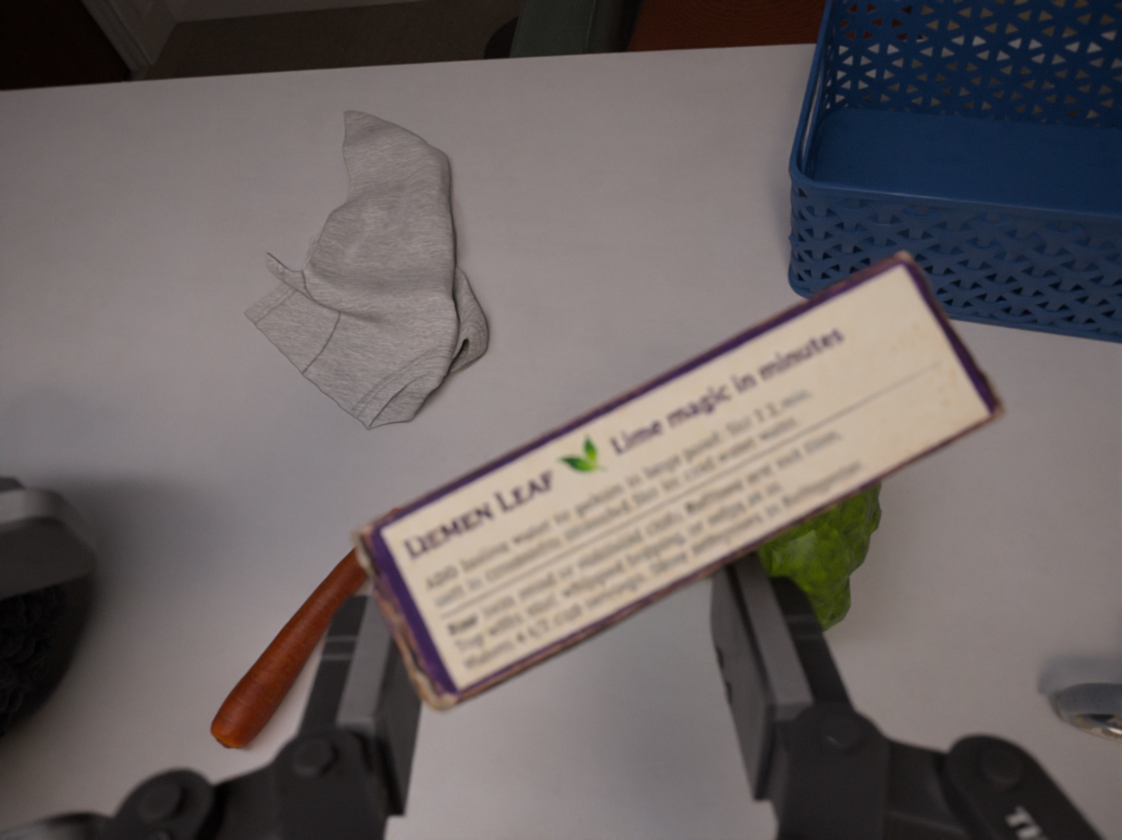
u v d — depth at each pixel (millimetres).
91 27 2113
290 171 735
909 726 433
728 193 632
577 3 1079
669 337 578
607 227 637
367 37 2132
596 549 109
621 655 478
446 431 573
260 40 2214
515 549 109
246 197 729
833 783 101
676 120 680
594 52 1063
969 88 599
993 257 483
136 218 743
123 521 585
